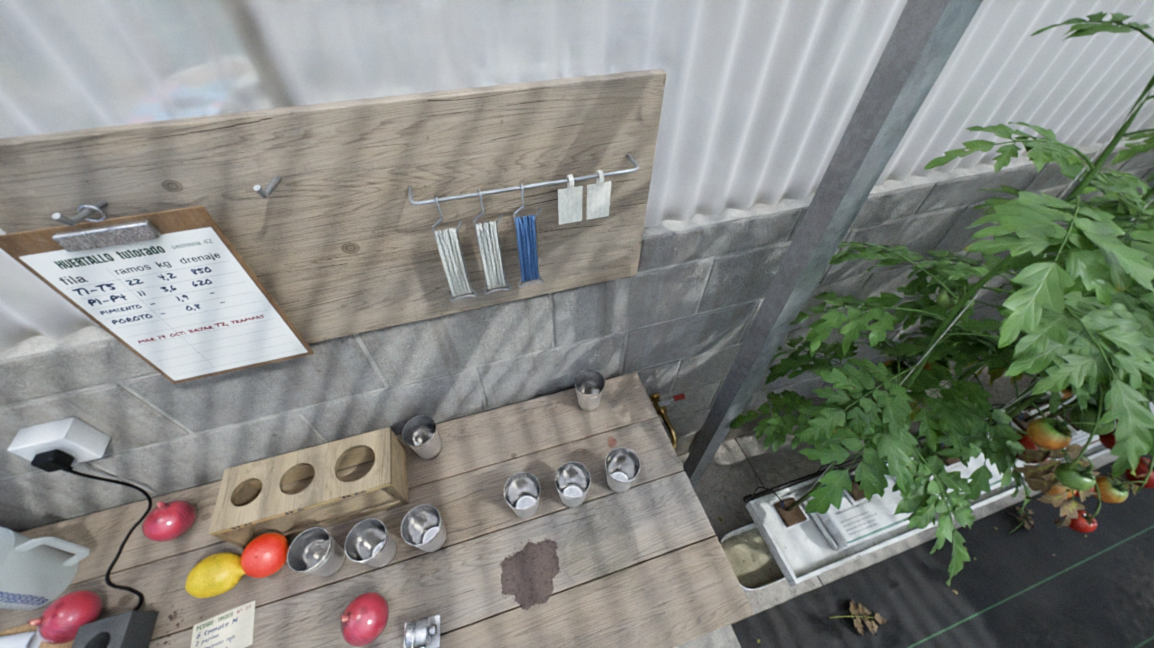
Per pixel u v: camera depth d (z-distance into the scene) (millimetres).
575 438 1047
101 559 855
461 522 912
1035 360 527
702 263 982
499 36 568
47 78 468
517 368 1059
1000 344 461
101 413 769
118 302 578
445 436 1048
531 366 1071
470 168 625
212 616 794
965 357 831
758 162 854
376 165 581
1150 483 929
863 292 1324
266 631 779
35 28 433
